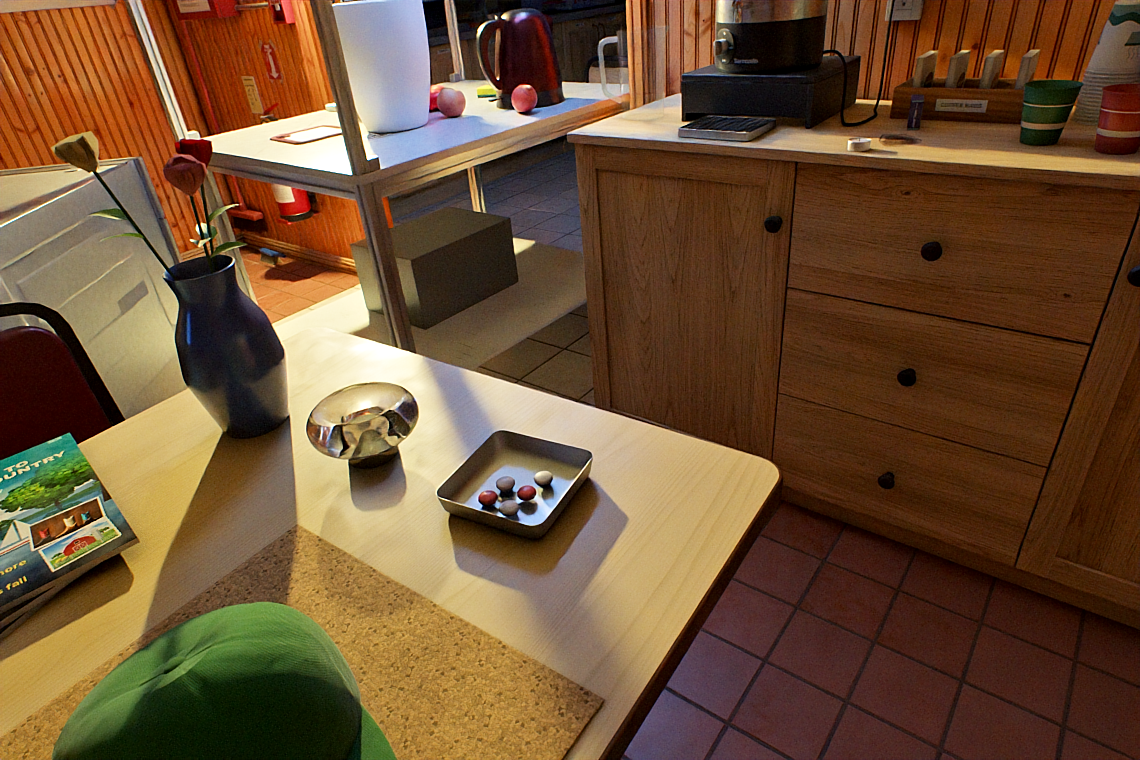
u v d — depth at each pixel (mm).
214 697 387
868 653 1347
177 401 911
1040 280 1139
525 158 4760
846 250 1315
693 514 646
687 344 1665
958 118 1354
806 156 1267
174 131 1965
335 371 944
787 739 1214
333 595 594
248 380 769
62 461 779
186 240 3623
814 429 1546
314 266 3489
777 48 1391
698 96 1517
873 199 1242
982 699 1246
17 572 629
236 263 2177
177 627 464
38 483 746
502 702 494
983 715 1220
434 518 672
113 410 1143
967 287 1213
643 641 531
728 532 622
